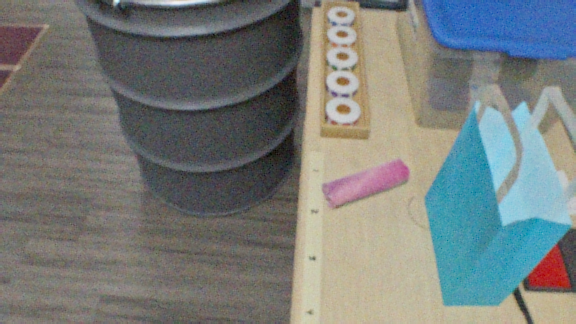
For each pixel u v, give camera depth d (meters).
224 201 1.547
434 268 0.634
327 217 0.684
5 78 2.036
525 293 0.612
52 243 1.512
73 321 1.346
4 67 2.087
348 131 0.770
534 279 0.610
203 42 1.029
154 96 1.163
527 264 0.499
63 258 1.479
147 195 1.653
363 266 0.634
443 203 0.620
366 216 0.687
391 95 0.861
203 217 1.601
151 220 1.586
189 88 1.130
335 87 0.831
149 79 1.119
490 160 0.630
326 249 0.649
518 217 0.550
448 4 0.703
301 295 0.604
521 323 0.584
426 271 0.631
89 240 1.526
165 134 1.281
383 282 0.619
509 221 0.575
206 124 1.239
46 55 2.156
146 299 1.402
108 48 1.105
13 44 2.202
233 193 1.525
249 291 1.432
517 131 0.420
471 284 0.537
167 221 1.586
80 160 1.746
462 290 0.554
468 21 0.674
